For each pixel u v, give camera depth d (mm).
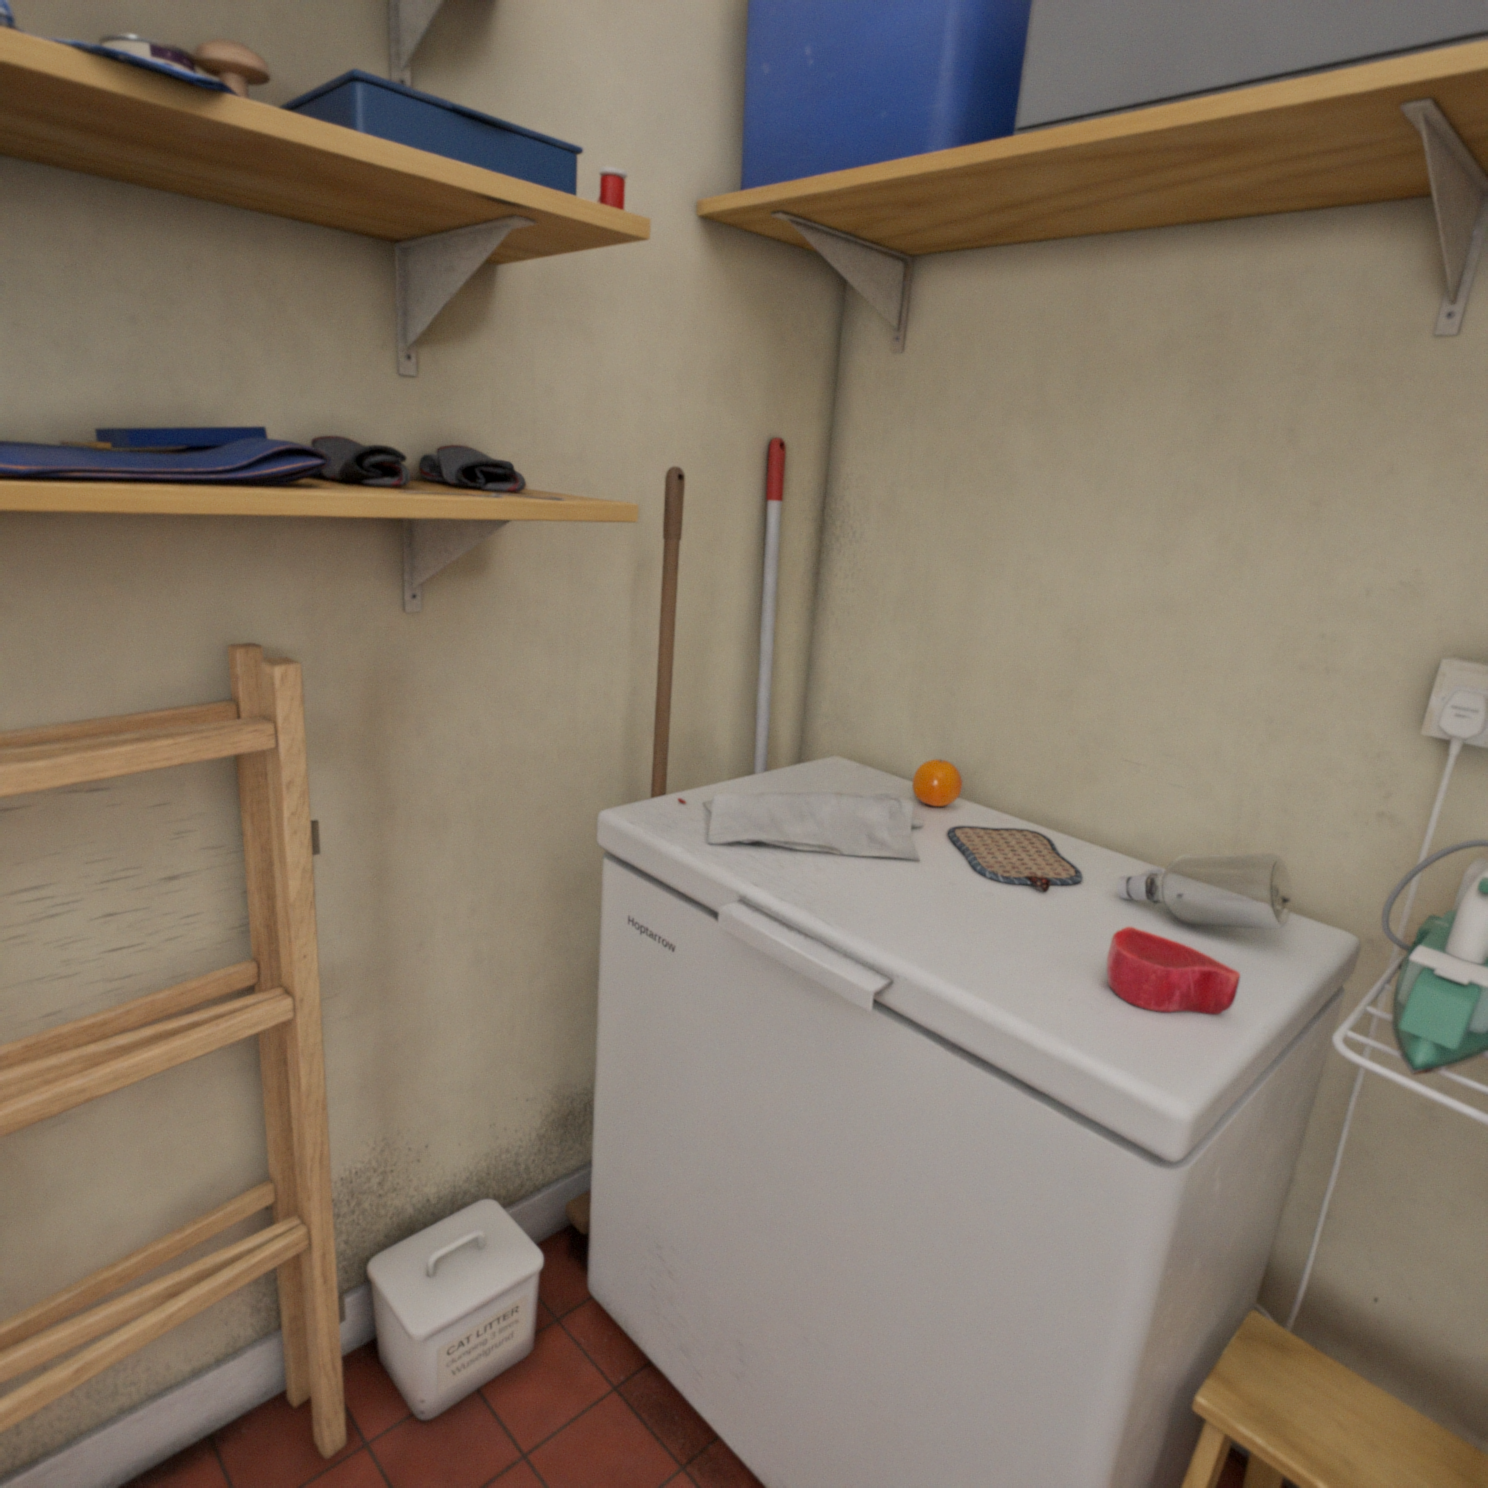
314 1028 1096
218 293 973
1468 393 1024
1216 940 1042
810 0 1171
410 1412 1338
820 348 1579
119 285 915
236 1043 1188
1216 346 1194
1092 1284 837
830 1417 1120
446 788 1302
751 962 1103
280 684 969
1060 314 1331
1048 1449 897
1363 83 779
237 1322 1288
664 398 1388
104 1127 1104
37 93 662
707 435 1460
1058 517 1376
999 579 1459
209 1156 1201
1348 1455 918
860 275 1427
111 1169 1121
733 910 1066
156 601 1004
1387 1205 1196
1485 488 1025
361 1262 1406
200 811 1088
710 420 1457
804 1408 1152
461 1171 1494
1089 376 1314
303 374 1047
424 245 1050
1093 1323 842
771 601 1602
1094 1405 855
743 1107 1153
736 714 1663
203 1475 1237
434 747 1274
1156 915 1093
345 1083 1310
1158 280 1232
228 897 1135
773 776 1476
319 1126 1132
